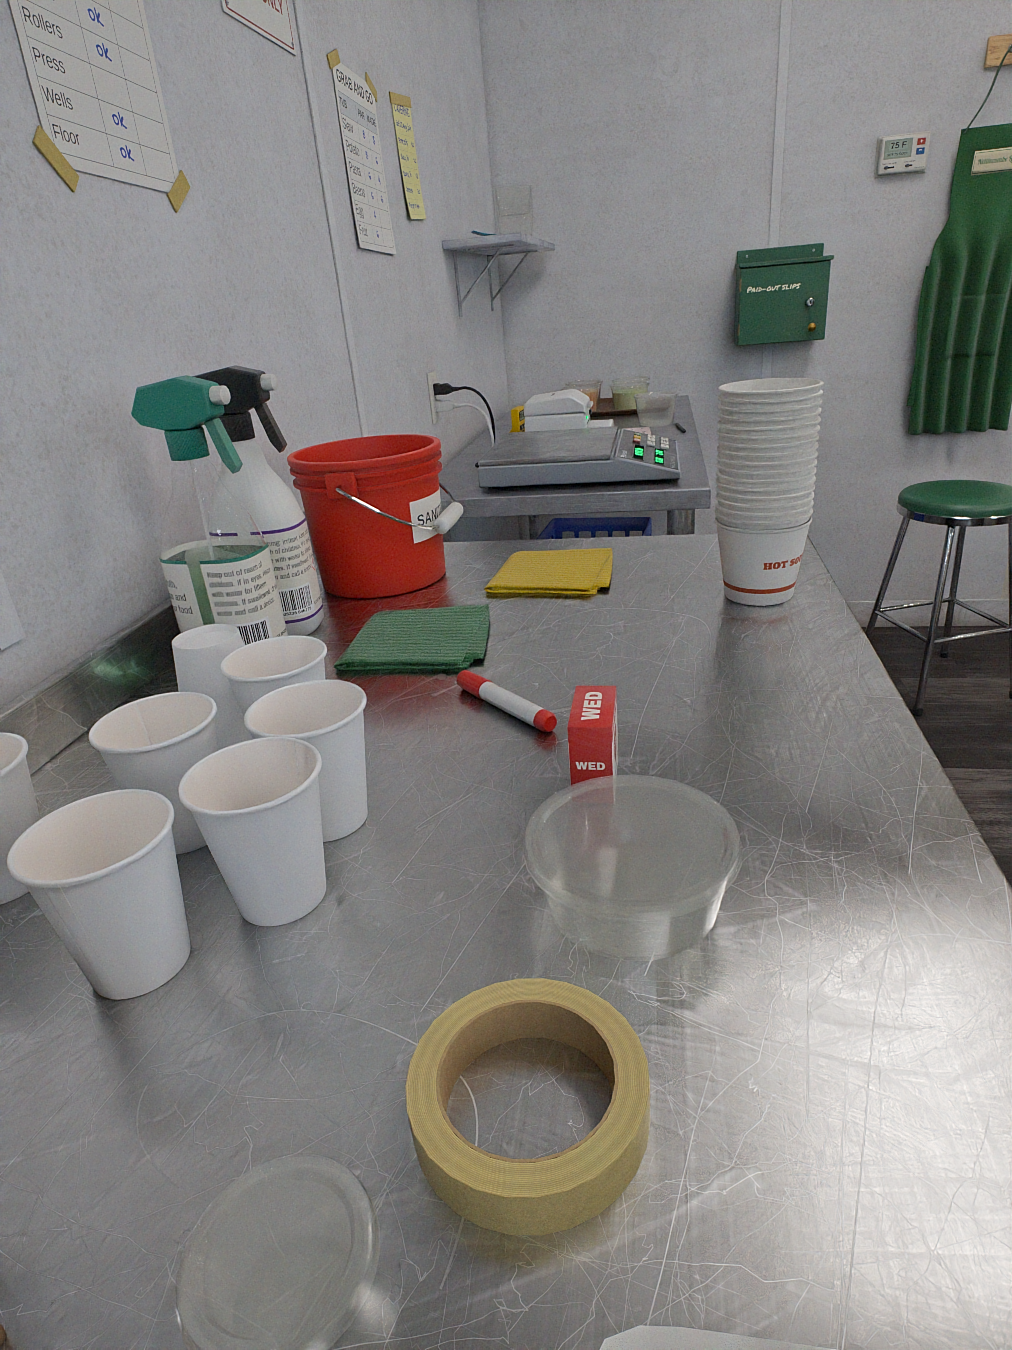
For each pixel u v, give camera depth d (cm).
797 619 81.9
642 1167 32.6
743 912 45.1
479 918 46.4
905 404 262.0
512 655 79.7
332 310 130.8
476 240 194.9
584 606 90.3
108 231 77.7
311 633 89.7
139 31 82.1
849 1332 27.0
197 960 45.2
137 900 40.5
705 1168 32.3
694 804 54.7
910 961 40.9
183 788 44.8
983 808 193.9
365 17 145.5
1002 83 222.5
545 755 62.0
